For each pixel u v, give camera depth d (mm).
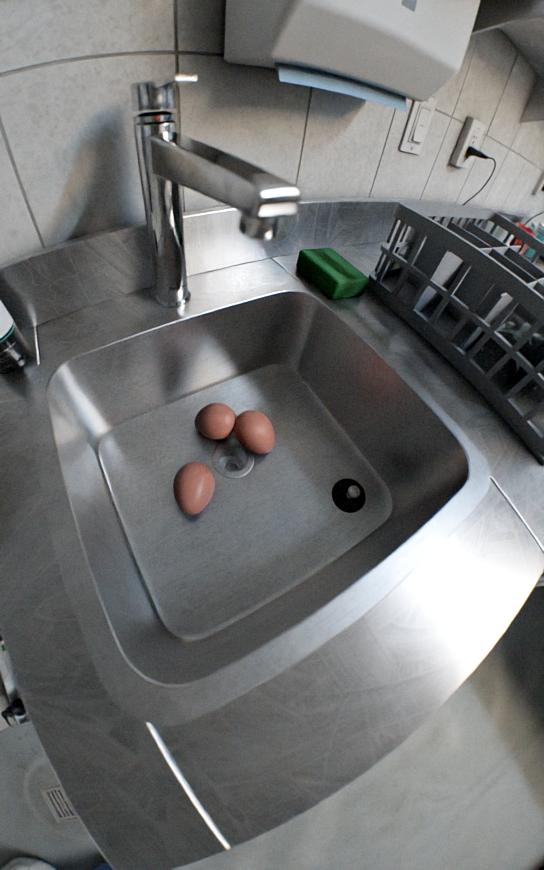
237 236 415
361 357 387
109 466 438
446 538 229
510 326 329
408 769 576
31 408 289
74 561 210
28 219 270
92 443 435
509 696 668
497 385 312
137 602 280
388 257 381
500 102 343
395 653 180
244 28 160
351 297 427
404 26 137
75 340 350
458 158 439
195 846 95
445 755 584
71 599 194
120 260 359
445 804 462
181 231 309
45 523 227
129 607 248
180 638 310
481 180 548
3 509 229
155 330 365
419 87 220
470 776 510
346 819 489
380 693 163
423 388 328
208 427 434
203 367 476
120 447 458
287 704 162
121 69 188
